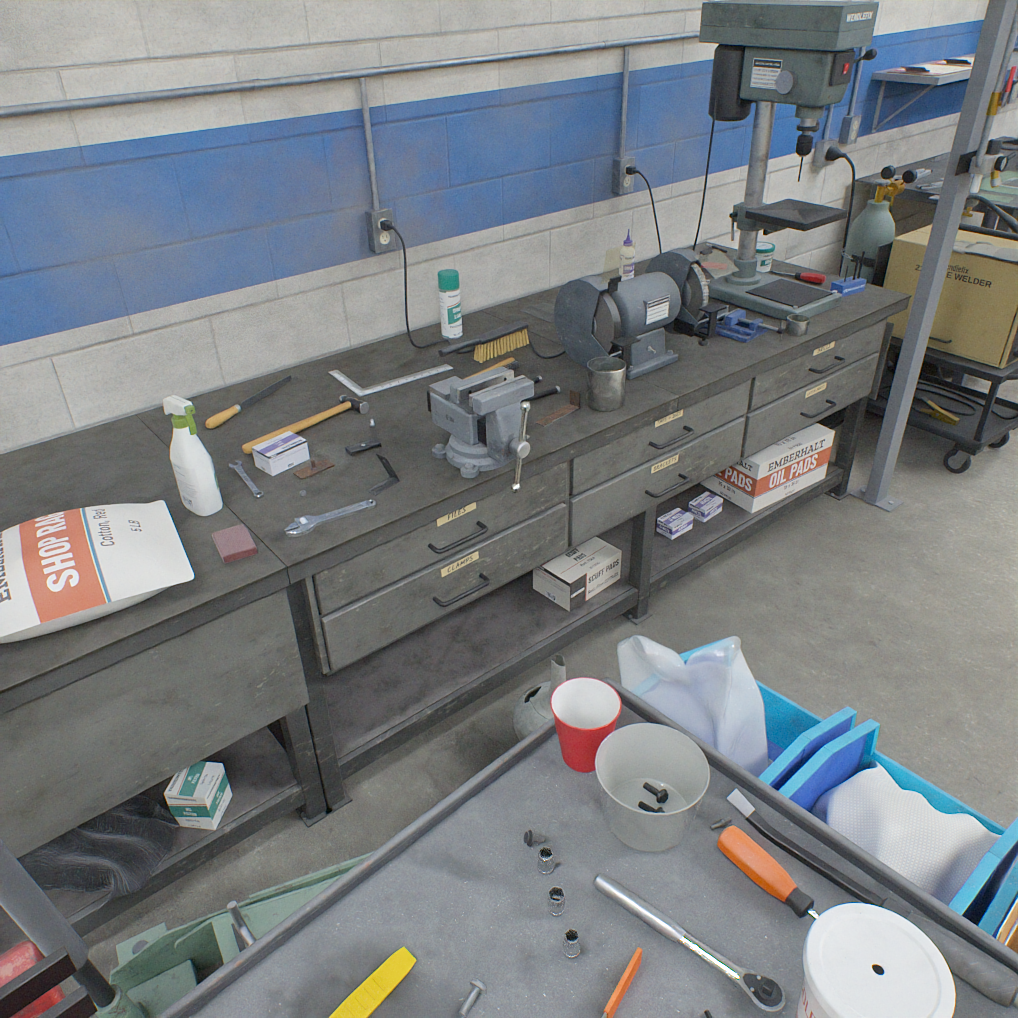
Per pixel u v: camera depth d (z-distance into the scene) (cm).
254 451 197.6
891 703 242.8
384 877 90.5
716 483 311.8
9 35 178.0
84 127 193.1
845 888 87.1
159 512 173.6
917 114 405.3
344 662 193.1
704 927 85.1
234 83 207.2
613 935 84.6
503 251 283.0
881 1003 61.5
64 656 147.5
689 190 327.7
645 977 81.1
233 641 170.7
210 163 213.2
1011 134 472.7
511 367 241.1
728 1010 78.5
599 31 270.6
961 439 332.9
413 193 252.7
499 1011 78.9
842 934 65.8
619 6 271.4
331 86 224.2
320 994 80.6
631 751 103.7
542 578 263.5
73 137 192.5
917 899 85.2
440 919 86.4
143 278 214.6
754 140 264.6
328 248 242.8
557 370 242.0
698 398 233.1
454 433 200.0
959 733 233.1
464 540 195.3
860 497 331.0
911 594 282.7
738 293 279.5
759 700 130.6
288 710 188.3
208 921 172.4
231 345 236.6
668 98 301.0
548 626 254.3
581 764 100.0
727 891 88.2
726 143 329.8
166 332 223.8
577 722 104.0
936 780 220.4
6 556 152.6
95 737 159.9
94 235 203.5
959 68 366.8
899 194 382.0
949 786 218.7
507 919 86.2
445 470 196.9
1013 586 284.9
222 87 205.5
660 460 238.6
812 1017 65.2
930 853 100.0
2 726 147.2
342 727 223.2
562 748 100.6
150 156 204.0
